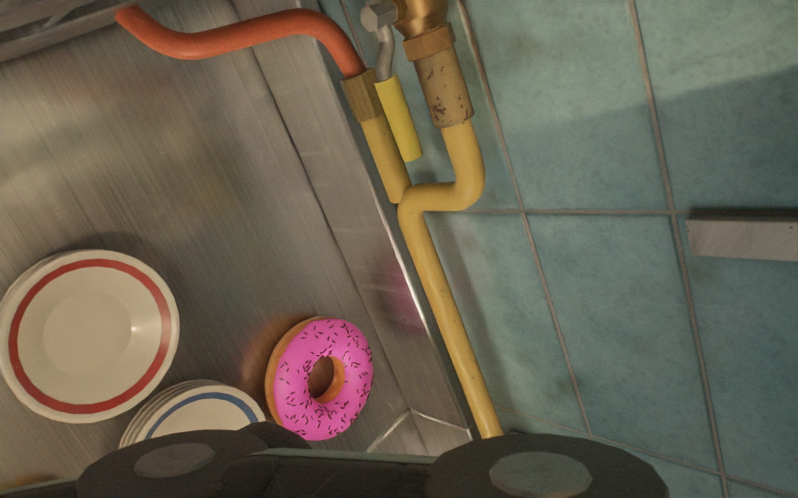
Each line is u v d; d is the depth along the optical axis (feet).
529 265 1.459
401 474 0.212
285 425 1.674
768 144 0.971
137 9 1.146
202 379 1.542
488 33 1.208
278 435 0.398
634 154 1.134
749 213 1.050
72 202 1.377
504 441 0.230
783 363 1.148
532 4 1.116
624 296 1.318
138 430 1.400
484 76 1.270
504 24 1.174
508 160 1.340
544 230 1.371
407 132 1.116
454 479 0.202
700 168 1.065
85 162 1.390
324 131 1.612
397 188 1.414
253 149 1.662
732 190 1.047
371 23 1.067
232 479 0.218
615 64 1.070
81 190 1.388
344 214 1.752
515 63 1.202
